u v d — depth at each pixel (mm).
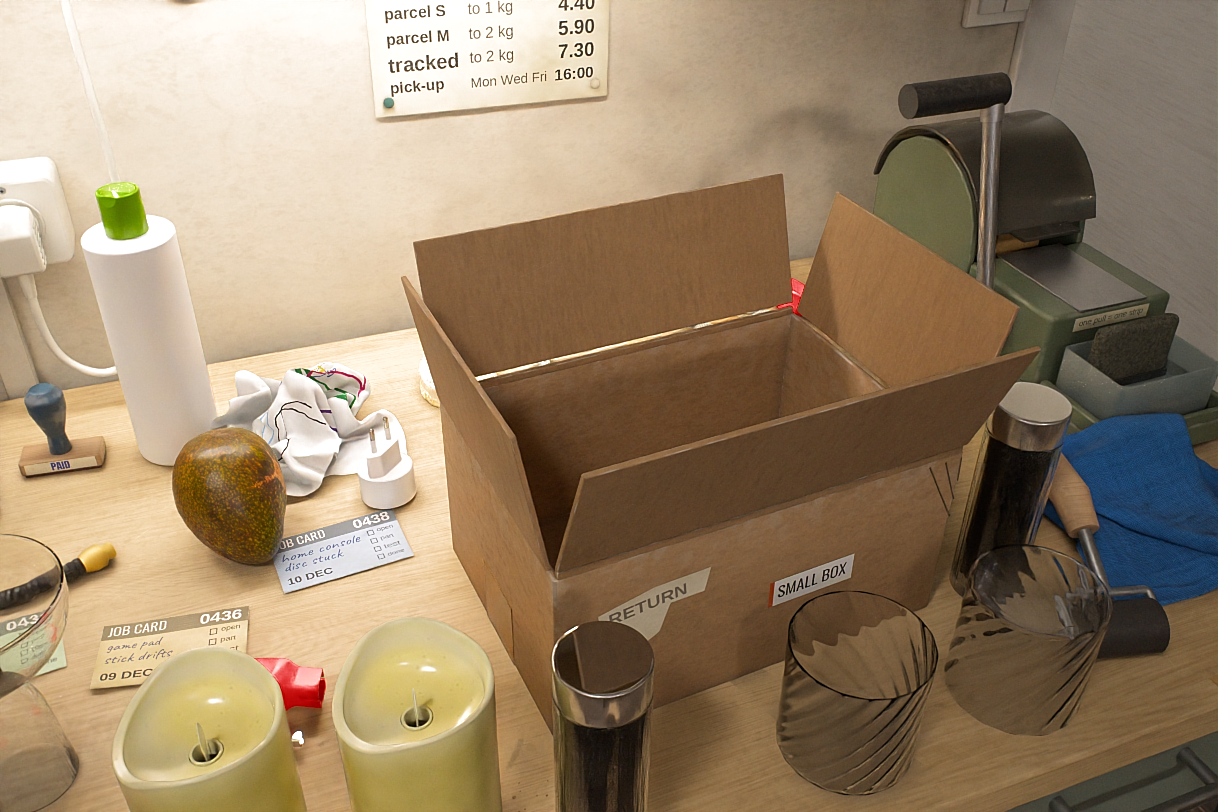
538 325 731
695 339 784
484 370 723
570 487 804
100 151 880
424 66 938
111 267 763
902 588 722
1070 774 655
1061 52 1167
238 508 741
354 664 541
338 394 895
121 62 852
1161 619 696
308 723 660
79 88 851
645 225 747
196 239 946
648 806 616
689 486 551
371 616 733
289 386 863
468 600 747
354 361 994
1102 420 842
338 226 987
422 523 812
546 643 617
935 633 728
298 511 821
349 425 876
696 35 1018
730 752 647
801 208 1166
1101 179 2474
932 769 639
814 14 1052
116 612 733
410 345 1017
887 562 699
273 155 933
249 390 884
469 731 511
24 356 931
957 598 755
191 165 912
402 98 945
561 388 754
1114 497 812
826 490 636
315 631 722
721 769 637
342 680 536
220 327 996
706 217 765
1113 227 2459
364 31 907
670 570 612
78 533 798
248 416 890
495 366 725
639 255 750
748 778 632
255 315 1002
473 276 705
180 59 867
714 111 1067
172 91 877
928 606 748
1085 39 2460
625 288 751
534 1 943
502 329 721
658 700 668
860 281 749
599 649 509
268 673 531
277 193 951
